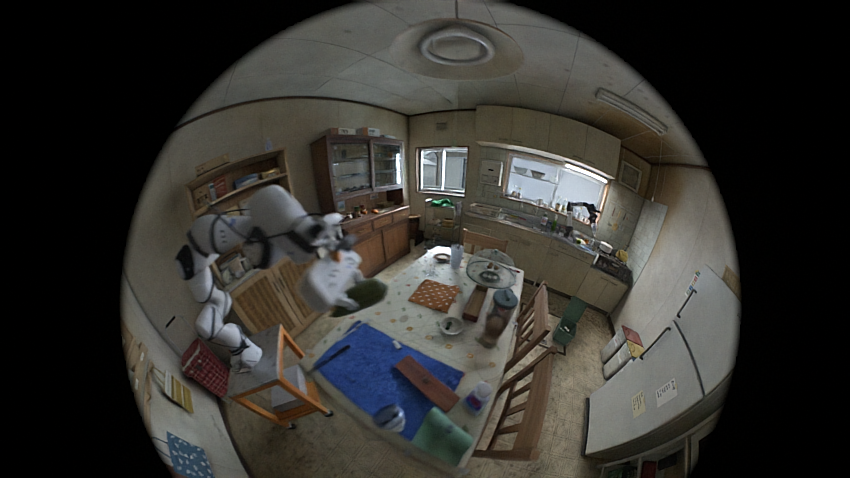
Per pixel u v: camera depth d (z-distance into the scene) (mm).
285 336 833
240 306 859
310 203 1446
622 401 593
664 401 255
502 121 1263
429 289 973
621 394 633
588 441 702
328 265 304
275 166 899
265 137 637
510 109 1107
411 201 2936
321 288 256
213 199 498
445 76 323
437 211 2836
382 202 2350
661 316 729
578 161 1126
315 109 830
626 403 548
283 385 603
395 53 167
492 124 1342
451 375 600
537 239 1855
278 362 629
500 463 791
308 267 1380
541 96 705
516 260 2166
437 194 2615
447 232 3002
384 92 1001
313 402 813
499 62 191
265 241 225
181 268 150
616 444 441
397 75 690
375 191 1825
